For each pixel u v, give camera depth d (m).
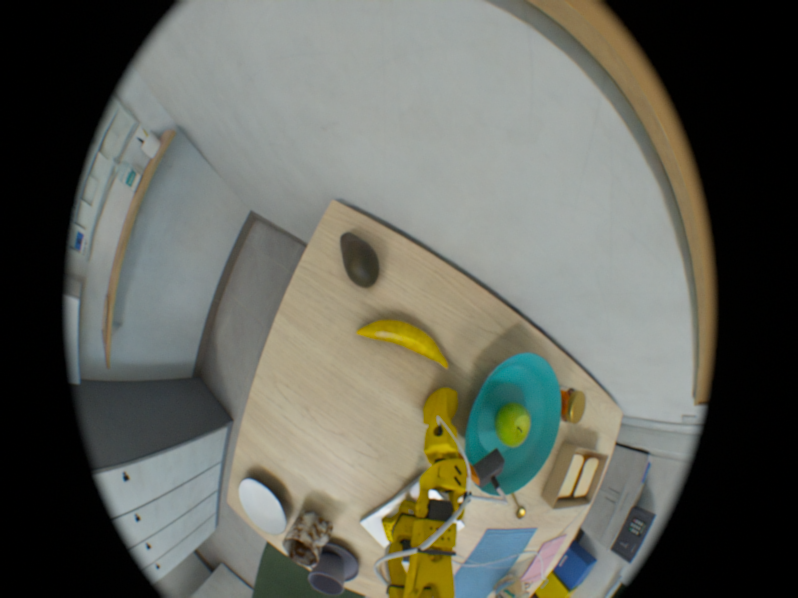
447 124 0.173
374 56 0.132
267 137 0.329
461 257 0.394
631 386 0.254
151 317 0.544
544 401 0.325
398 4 0.075
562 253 0.209
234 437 1.004
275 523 0.297
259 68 0.160
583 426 0.345
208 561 0.699
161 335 0.638
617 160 0.069
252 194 0.781
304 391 0.359
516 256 0.285
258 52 0.131
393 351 0.372
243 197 0.925
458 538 0.314
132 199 0.250
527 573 0.267
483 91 0.120
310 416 0.353
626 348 0.206
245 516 0.305
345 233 0.373
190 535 0.433
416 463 0.344
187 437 0.582
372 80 0.160
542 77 0.075
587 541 0.633
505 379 0.353
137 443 0.241
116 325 0.277
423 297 0.385
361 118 0.218
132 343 0.405
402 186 0.308
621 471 0.620
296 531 0.249
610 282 0.165
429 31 0.092
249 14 0.068
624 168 0.066
